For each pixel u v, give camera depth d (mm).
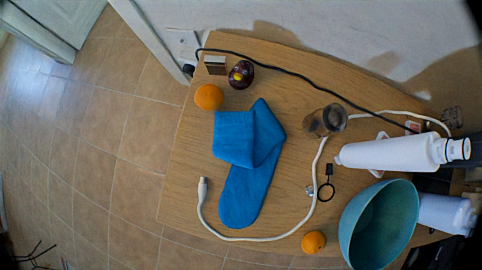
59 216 856
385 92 371
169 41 529
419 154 130
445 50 170
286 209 347
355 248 285
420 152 128
